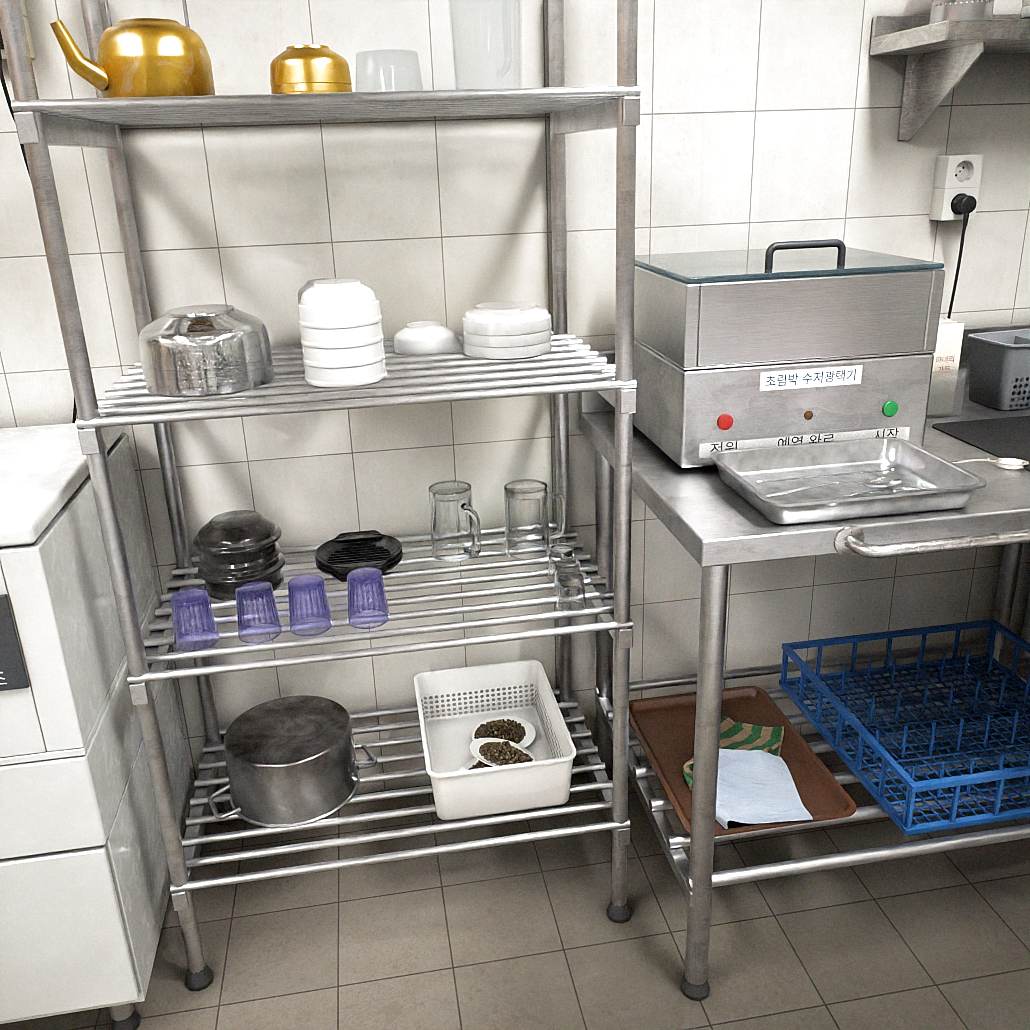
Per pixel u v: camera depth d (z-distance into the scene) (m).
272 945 1.719
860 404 1.509
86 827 1.374
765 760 1.769
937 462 1.413
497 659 2.063
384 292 1.755
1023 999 1.560
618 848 1.694
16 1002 1.456
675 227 1.806
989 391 1.811
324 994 1.615
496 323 1.556
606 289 1.824
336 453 1.844
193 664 1.945
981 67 1.801
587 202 1.762
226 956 1.699
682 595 2.088
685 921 1.741
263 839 1.990
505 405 1.869
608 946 1.692
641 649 2.118
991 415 1.772
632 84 1.253
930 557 2.166
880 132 1.810
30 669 1.277
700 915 1.520
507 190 1.730
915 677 2.044
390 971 1.656
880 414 1.521
